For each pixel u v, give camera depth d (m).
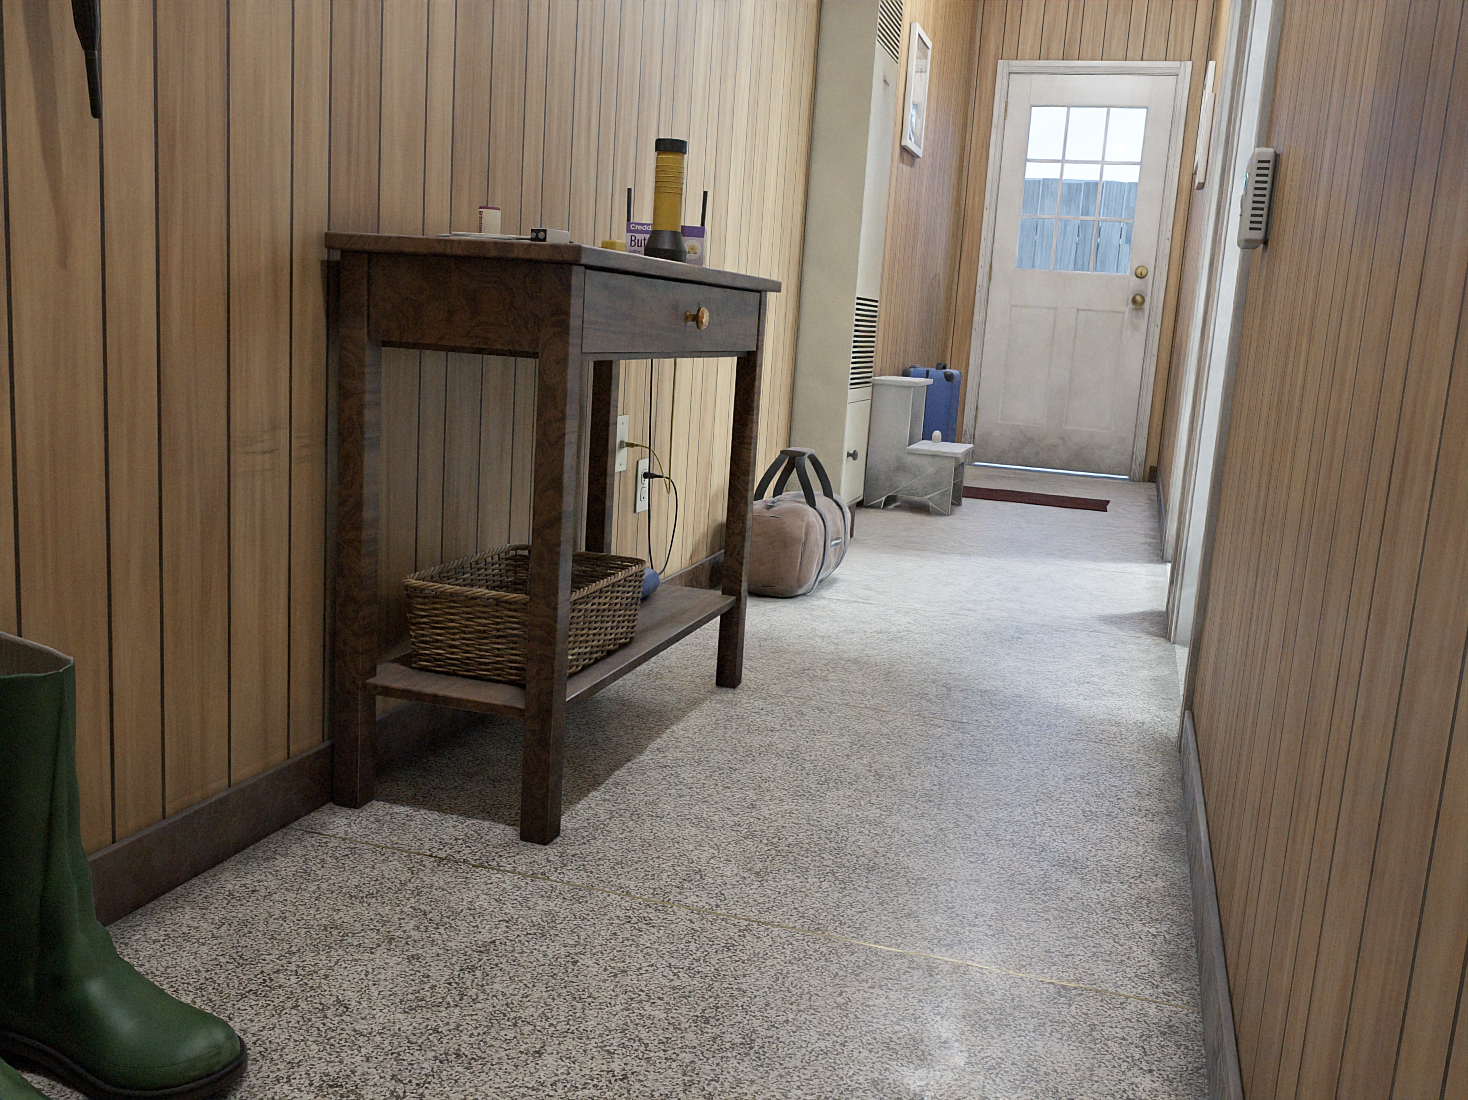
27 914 1.119
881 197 4.054
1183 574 3.056
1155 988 1.418
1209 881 1.501
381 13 1.710
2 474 1.217
